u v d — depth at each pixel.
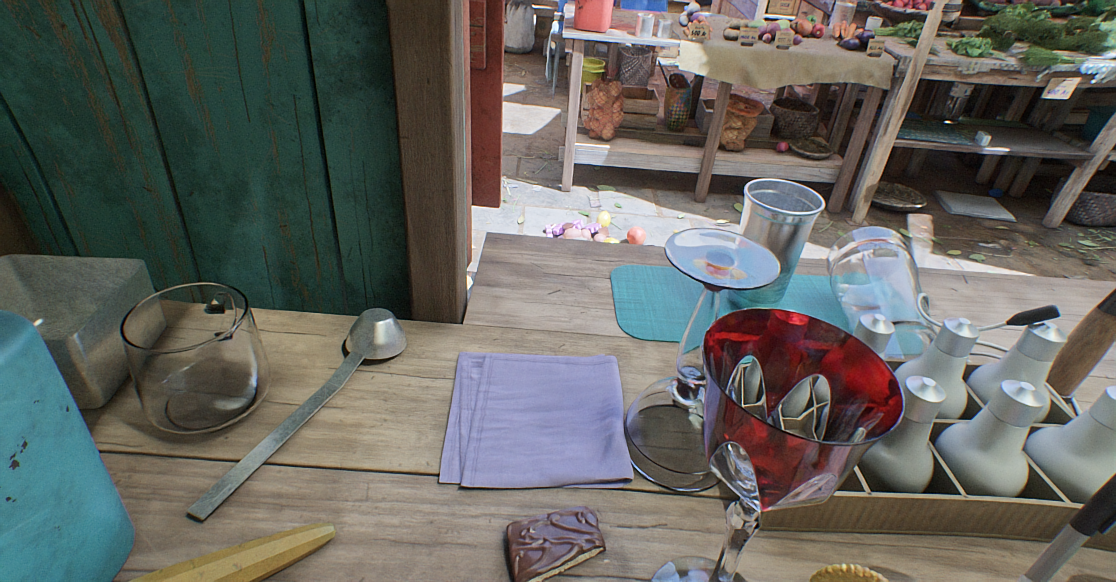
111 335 0.492
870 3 3.338
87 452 0.344
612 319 0.640
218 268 0.648
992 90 3.599
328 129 0.564
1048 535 0.452
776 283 0.639
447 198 0.541
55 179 0.599
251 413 0.495
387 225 0.615
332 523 0.421
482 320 0.620
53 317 0.562
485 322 0.618
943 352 0.496
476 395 0.526
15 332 0.302
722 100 2.770
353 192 0.597
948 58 2.659
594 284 0.693
